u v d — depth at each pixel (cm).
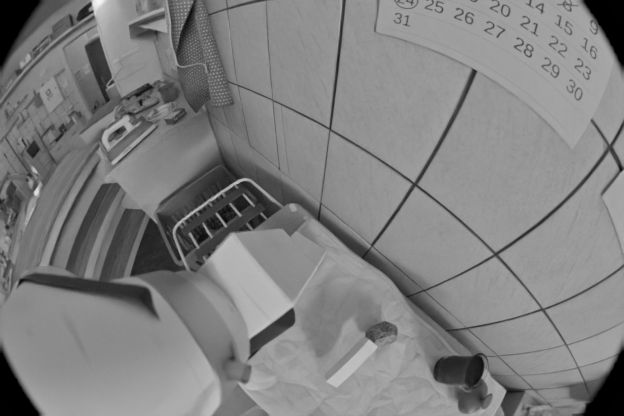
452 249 24.2
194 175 88.7
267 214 93.6
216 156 92.5
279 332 11.3
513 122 10.1
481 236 19.1
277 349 28.0
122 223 104.5
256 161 62.4
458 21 8.1
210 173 87.9
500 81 8.9
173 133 66.1
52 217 33.4
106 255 88.4
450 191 20.1
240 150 68.4
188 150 77.5
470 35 8.3
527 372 14.8
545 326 11.6
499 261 17.9
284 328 11.3
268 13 20.8
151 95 93.8
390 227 32.9
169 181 78.5
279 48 25.1
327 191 41.6
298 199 55.2
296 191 53.1
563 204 8.0
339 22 16.2
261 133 48.0
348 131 27.2
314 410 21.3
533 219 11.9
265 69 30.9
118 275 82.7
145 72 100.2
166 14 20.6
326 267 37.2
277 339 29.1
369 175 29.6
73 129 113.2
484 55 8.6
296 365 26.5
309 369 26.2
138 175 63.0
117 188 83.4
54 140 90.9
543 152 8.6
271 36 24.2
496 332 22.1
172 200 77.8
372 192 31.3
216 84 40.0
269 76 31.5
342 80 22.1
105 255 87.5
